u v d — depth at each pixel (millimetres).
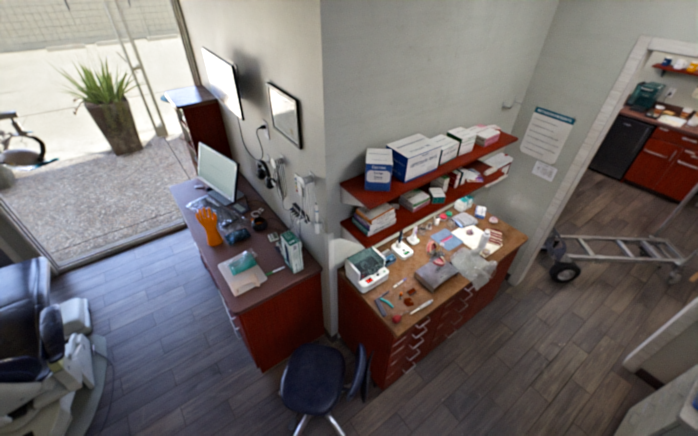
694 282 3140
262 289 1958
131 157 4817
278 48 1485
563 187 2355
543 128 2327
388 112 1599
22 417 1782
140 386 2318
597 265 3292
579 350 2582
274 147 2012
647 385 2380
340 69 1304
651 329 2738
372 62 1381
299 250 1969
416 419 2183
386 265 2063
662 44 1681
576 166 2232
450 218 2381
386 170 1519
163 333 2638
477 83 1921
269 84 1677
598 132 2054
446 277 1964
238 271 2056
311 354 2017
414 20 1397
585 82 2022
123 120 4607
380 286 1965
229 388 2317
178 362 2456
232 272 2053
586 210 3997
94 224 3651
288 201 2177
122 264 3201
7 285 2159
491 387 2351
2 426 1678
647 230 3724
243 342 2589
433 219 2464
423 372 2427
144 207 3902
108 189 4177
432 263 2051
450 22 1530
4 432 1732
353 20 1225
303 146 1657
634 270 3248
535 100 2302
